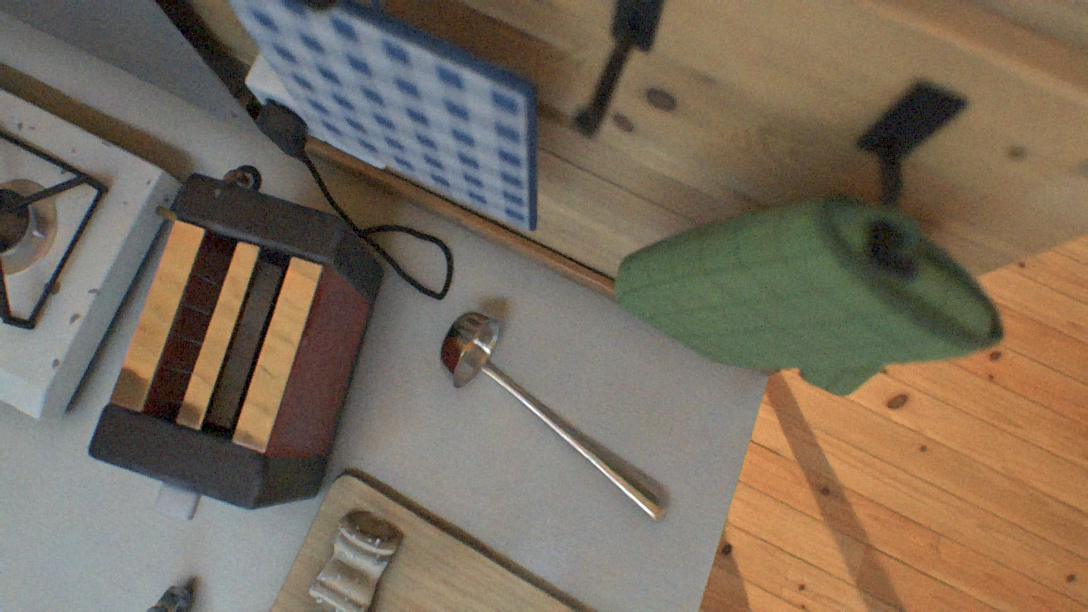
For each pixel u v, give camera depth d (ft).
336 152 2.542
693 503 2.418
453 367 2.265
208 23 2.008
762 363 1.503
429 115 1.209
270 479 1.904
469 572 2.305
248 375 2.105
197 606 2.327
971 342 1.001
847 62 0.879
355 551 2.203
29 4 2.345
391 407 2.476
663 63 1.166
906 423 5.412
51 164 2.442
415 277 2.580
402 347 2.523
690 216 1.677
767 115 1.164
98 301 2.367
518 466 2.438
